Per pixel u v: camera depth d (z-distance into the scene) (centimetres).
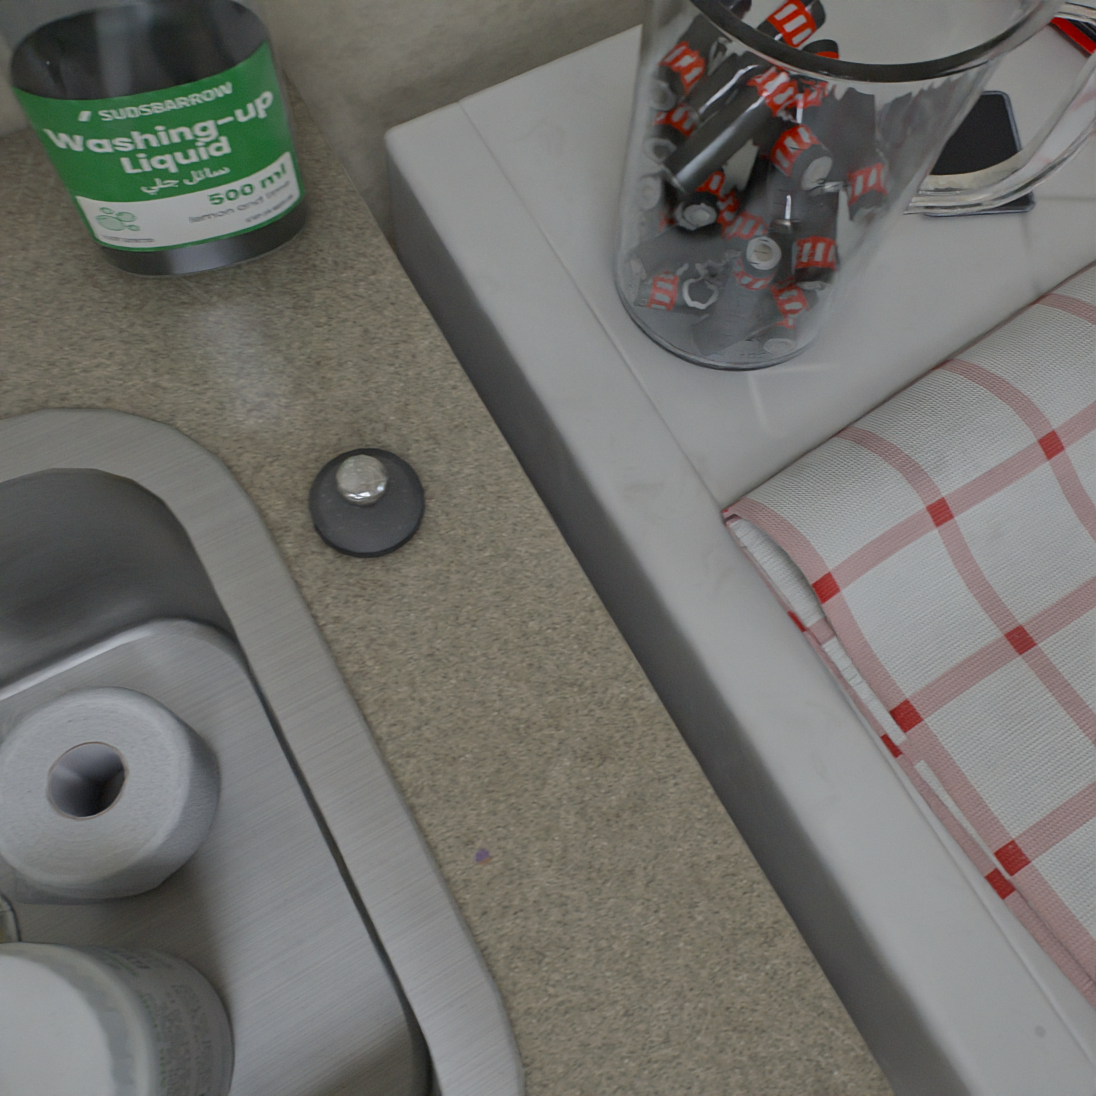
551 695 38.6
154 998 38.9
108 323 42.8
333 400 42.2
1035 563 41.9
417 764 37.5
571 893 36.3
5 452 40.4
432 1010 34.6
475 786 37.3
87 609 50.5
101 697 46.6
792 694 40.2
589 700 38.6
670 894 36.5
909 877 38.1
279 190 41.4
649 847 37.0
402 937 35.3
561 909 36.1
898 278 46.9
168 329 42.9
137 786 45.4
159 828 44.9
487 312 45.8
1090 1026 36.9
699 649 40.9
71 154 37.0
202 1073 42.0
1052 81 51.1
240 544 39.6
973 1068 36.2
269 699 37.7
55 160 37.7
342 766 37.0
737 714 40.2
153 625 53.9
